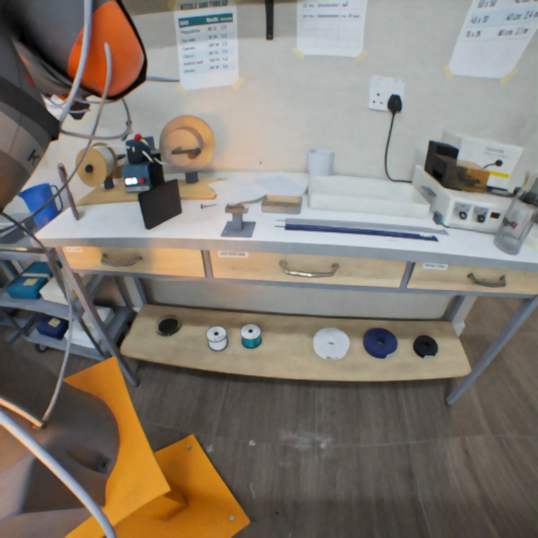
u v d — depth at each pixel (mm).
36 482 249
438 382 1240
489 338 1433
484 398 1124
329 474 932
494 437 969
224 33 680
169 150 734
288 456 1005
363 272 684
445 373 1014
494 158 641
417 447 984
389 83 729
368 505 817
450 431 1018
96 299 1531
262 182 882
